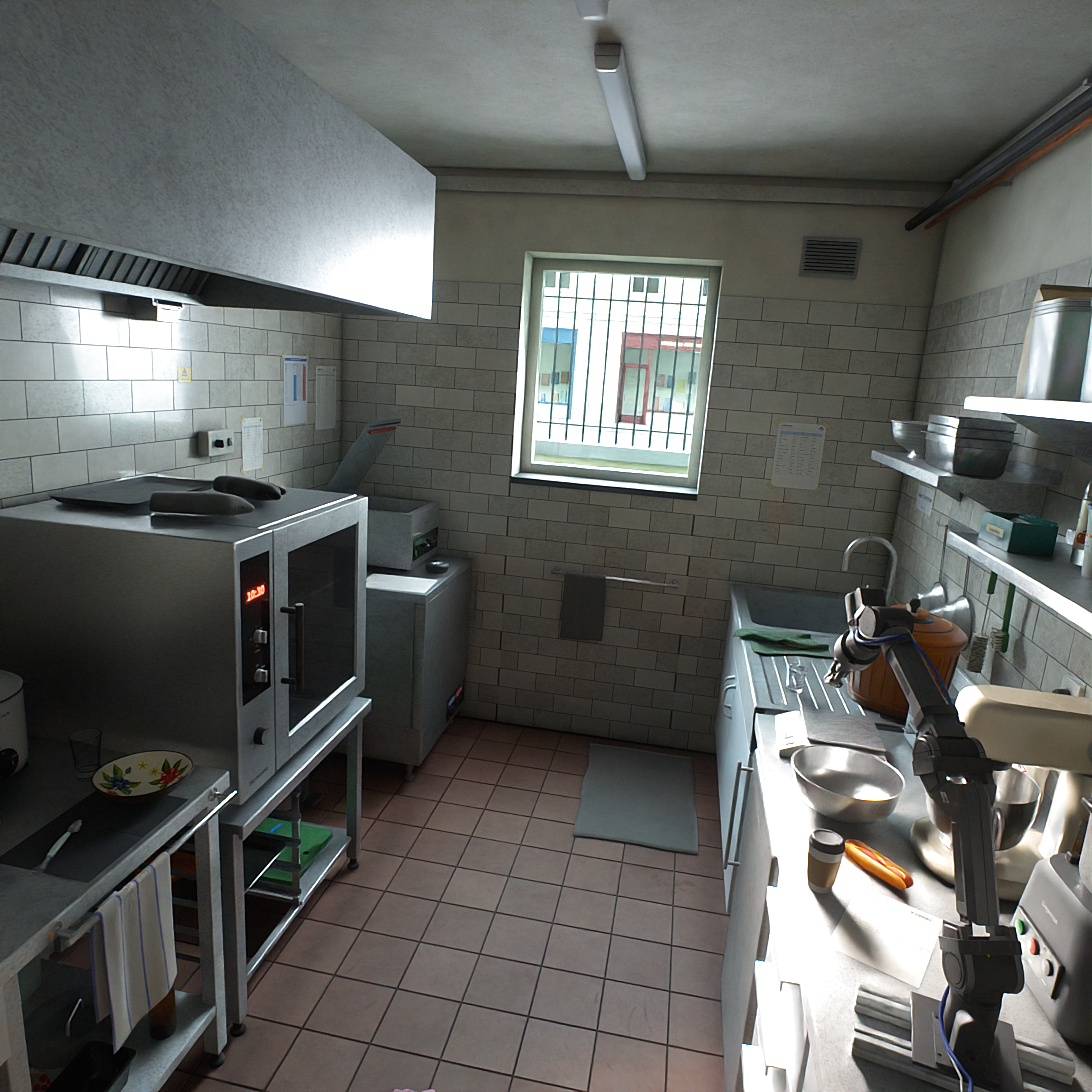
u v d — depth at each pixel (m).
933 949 1.295
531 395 3.839
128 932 1.425
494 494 3.778
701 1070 2.055
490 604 3.900
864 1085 1.028
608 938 2.525
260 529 1.913
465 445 3.754
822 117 2.505
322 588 2.401
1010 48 1.904
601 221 3.436
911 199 3.172
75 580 1.863
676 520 3.641
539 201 3.467
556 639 3.874
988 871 1.049
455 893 2.690
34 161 0.937
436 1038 2.098
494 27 2.015
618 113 2.422
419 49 2.191
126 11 1.052
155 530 1.826
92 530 1.825
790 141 2.776
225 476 2.327
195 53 1.202
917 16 1.783
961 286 2.916
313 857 2.591
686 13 1.861
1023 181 2.424
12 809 1.594
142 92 1.101
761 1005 1.441
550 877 2.813
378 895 2.650
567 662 3.888
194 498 1.982
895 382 3.344
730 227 3.344
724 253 3.370
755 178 3.286
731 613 3.499
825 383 3.397
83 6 0.980
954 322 2.932
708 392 3.589
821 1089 1.043
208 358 2.734
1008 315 2.423
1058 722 1.403
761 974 1.518
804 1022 1.220
